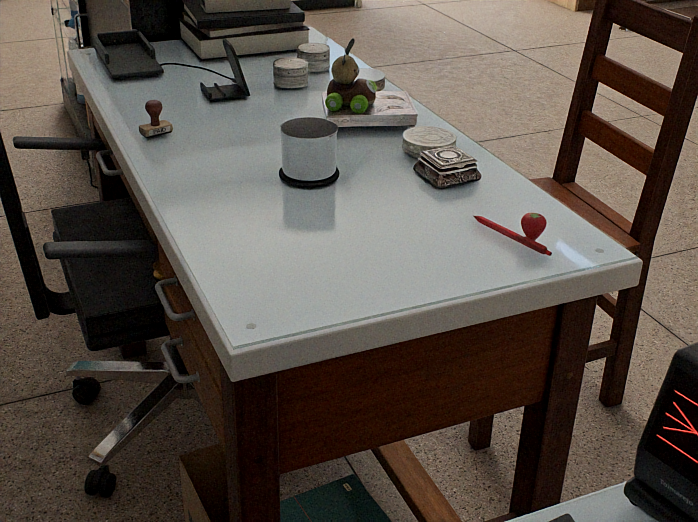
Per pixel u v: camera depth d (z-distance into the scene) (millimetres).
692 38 1729
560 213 1336
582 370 1383
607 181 3252
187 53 1982
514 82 4192
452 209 1340
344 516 1749
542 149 3499
